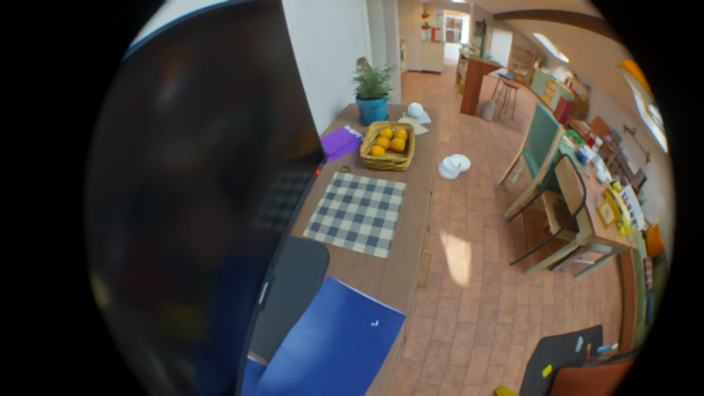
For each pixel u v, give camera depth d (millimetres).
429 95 2794
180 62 59
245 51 139
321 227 428
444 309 1018
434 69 3597
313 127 370
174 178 107
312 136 375
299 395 208
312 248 382
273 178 281
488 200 1457
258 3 99
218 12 57
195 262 141
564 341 637
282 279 343
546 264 833
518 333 820
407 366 832
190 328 110
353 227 422
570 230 732
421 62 3535
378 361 257
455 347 864
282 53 206
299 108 305
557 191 897
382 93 586
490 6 1975
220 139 161
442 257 1220
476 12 2652
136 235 59
